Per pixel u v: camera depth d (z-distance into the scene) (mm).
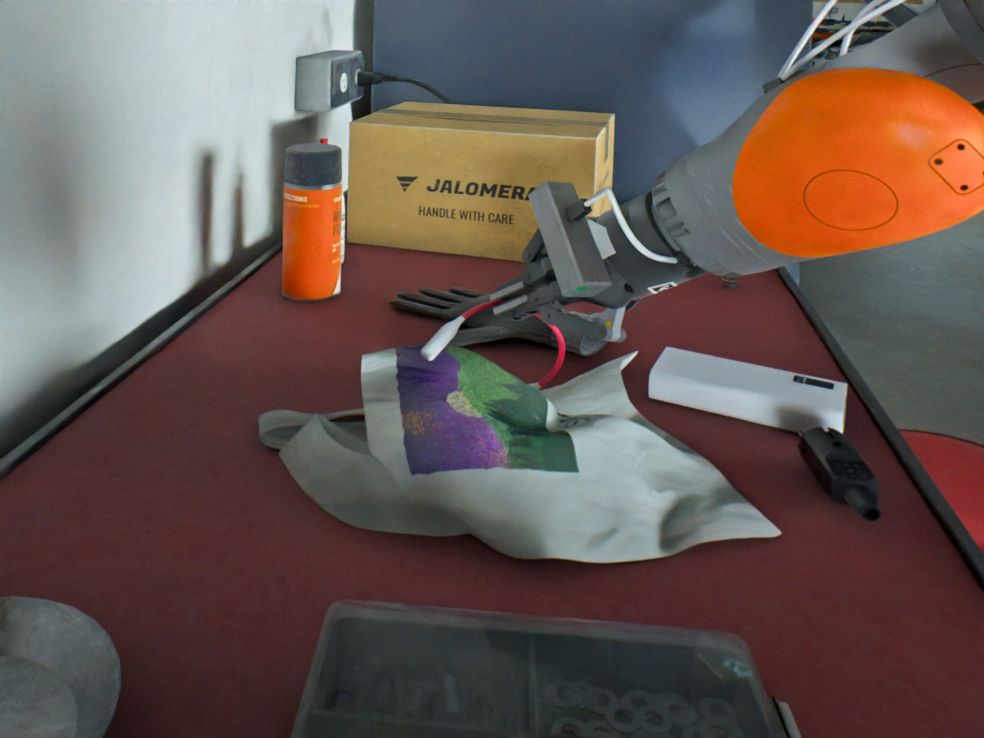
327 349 833
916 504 595
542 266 669
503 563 526
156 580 505
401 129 1156
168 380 761
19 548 531
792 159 517
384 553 533
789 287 1028
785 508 588
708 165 568
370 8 1756
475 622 476
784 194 521
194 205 1006
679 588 506
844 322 3064
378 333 875
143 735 400
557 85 1555
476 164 1128
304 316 916
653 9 1517
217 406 716
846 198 501
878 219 500
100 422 686
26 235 707
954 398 2494
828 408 680
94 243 804
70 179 764
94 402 719
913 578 519
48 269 737
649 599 497
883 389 2544
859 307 3216
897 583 514
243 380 764
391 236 1167
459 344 835
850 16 12646
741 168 544
